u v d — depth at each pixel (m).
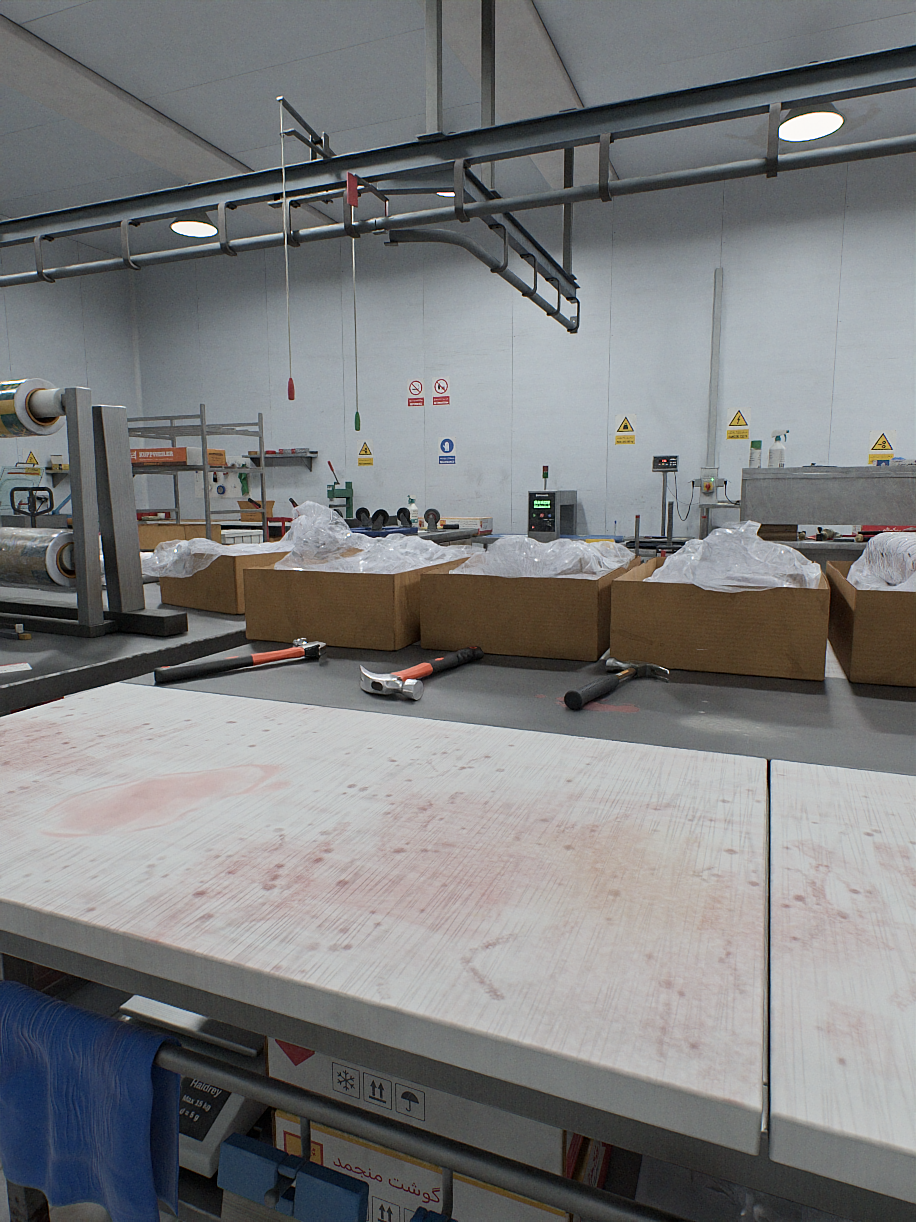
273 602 1.707
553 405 7.806
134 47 4.987
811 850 0.716
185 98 5.635
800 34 4.878
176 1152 0.673
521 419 7.951
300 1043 0.561
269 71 5.279
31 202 7.637
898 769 0.923
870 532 4.489
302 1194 0.568
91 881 0.665
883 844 0.728
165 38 4.890
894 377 6.650
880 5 4.589
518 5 4.445
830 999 0.507
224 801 0.836
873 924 0.594
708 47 5.016
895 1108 0.417
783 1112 0.415
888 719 1.123
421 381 8.310
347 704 1.216
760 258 6.917
